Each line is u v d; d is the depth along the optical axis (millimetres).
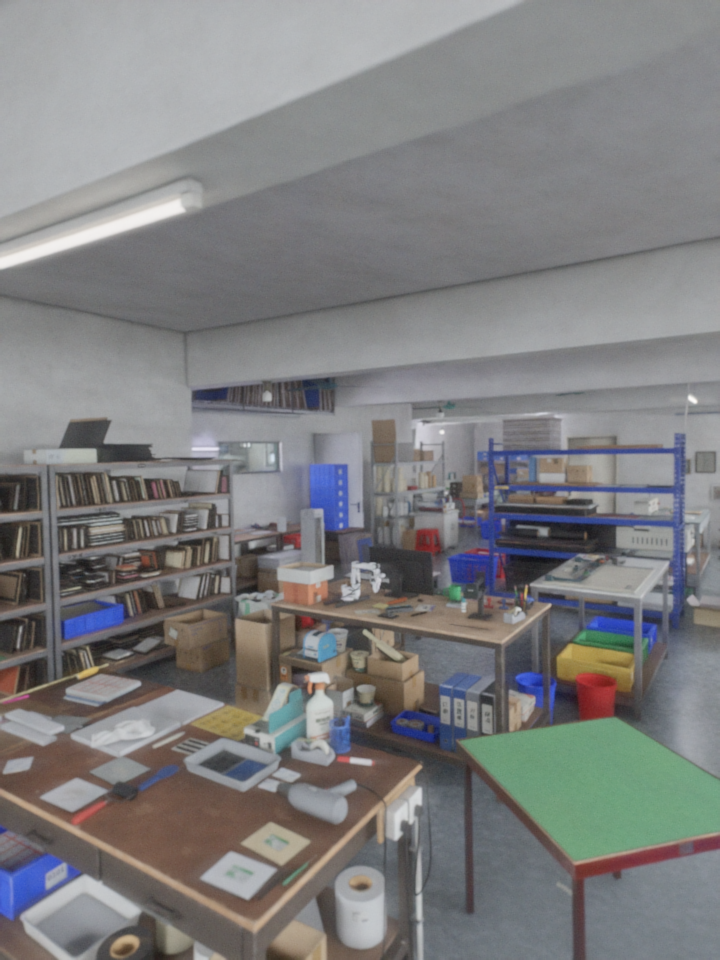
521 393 8035
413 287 4830
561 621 6637
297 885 1630
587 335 4283
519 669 5220
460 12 1049
